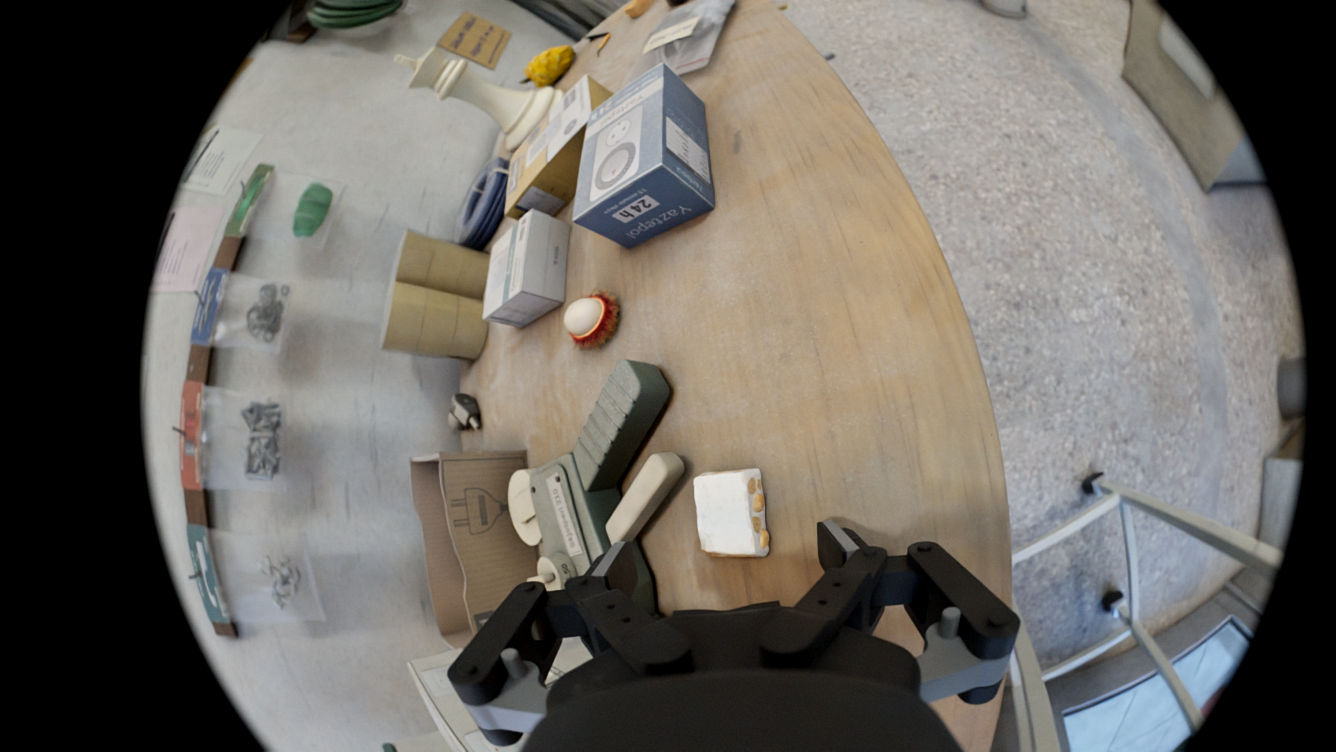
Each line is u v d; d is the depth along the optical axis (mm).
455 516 254
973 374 148
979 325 756
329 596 205
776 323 205
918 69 806
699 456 226
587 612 83
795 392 196
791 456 195
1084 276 586
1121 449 513
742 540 183
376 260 367
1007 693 537
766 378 206
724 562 211
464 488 268
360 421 327
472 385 436
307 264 250
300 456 229
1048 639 538
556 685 56
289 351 228
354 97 250
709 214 236
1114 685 277
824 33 995
